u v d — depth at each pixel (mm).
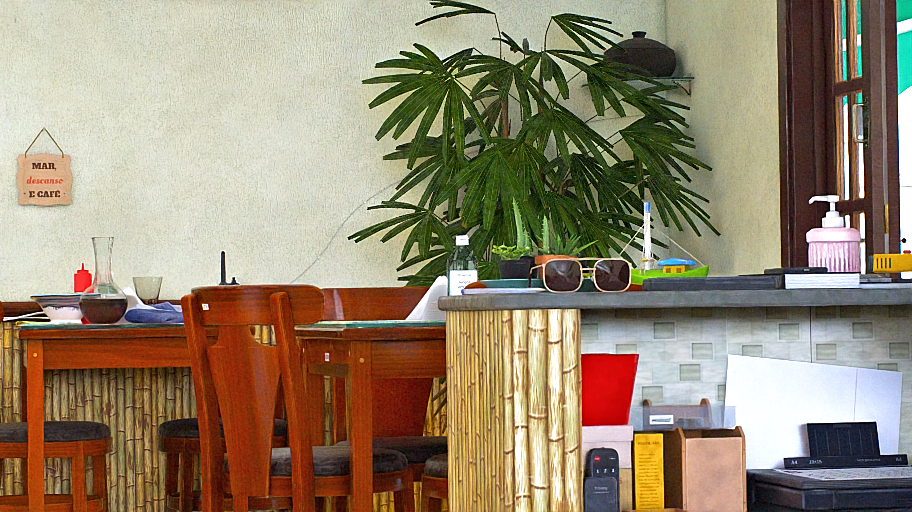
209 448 5236
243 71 7303
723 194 7056
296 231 7327
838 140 6411
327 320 5829
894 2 6165
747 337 3866
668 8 7581
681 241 7468
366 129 7385
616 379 3603
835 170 6413
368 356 5070
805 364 3885
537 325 3364
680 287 3501
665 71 7370
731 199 6983
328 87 7362
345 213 7363
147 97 7234
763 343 3872
